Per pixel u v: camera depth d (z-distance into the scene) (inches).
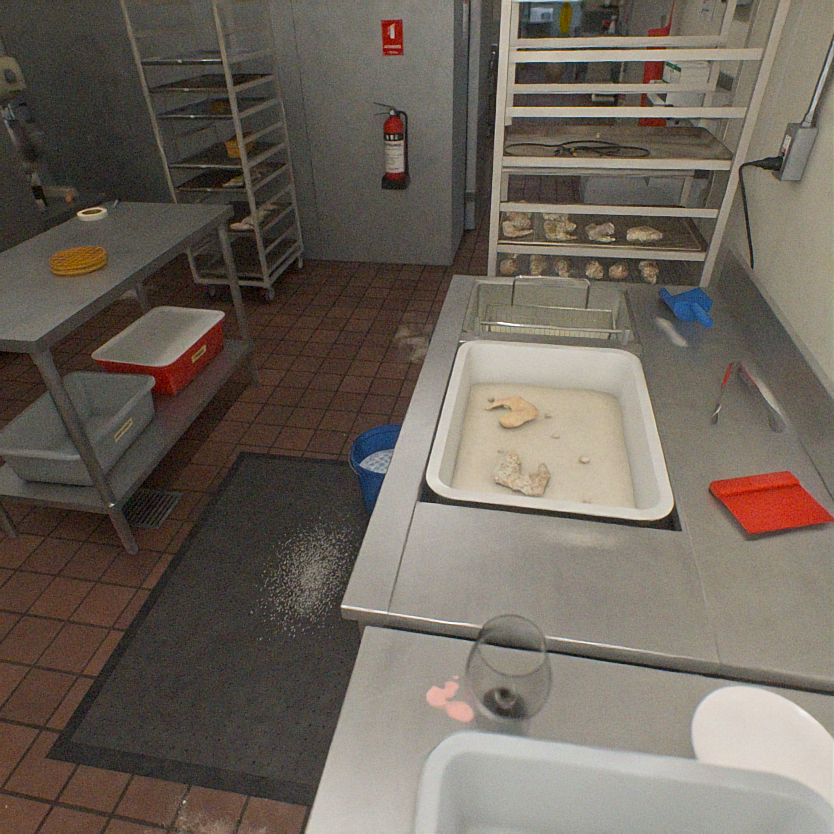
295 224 159.10
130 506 91.03
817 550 35.01
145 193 171.35
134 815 56.66
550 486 45.09
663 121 112.18
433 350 55.57
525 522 37.42
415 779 26.11
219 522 87.35
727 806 21.37
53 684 67.74
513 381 56.71
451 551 35.64
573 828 23.45
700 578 33.60
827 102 49.63
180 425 91.48
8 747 62.13
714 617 31.49
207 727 62.88
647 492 41.01
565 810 22.98
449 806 22.18
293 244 159.54
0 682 68.10
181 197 170.02
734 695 28.23
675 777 21.26
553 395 54.96
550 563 34.71
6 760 61.07
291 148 155.97
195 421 109.05
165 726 63.08
